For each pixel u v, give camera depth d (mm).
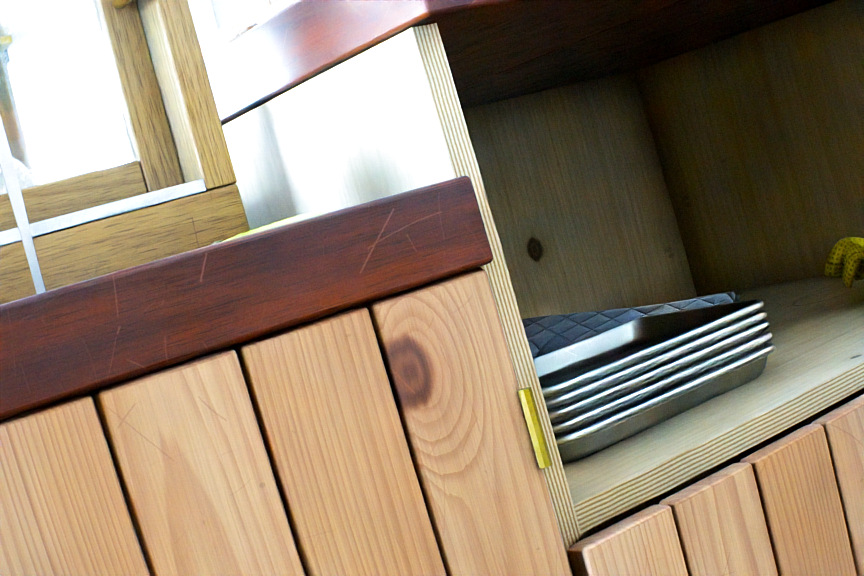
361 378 709
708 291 1681
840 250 1217
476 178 787
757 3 1221
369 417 709
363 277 714
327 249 704
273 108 924
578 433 909
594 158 1634
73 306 625
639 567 795
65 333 622
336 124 865
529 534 755
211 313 664
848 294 1317
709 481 840
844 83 1430
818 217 1509
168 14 885
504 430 754
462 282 751
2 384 602
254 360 677
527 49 1089
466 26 846
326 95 865
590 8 928
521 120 1580
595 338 1121
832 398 935
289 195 935
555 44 1110
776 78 1506
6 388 602
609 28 1104
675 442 888
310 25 856
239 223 896
